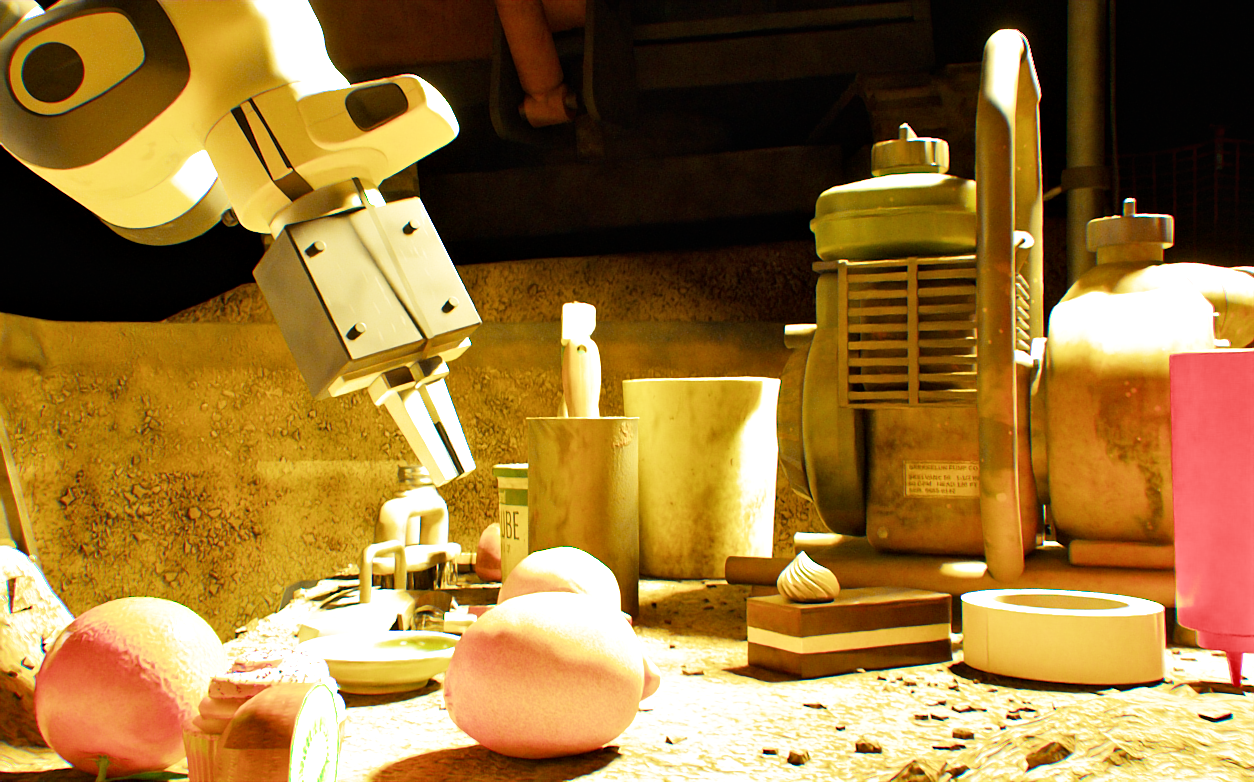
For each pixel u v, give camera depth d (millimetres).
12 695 649
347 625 814
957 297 967
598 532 977
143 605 567
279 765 453
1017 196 1211
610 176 4131
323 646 778
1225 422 748
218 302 3209
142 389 3046
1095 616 755
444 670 745
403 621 943
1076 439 956
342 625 812
